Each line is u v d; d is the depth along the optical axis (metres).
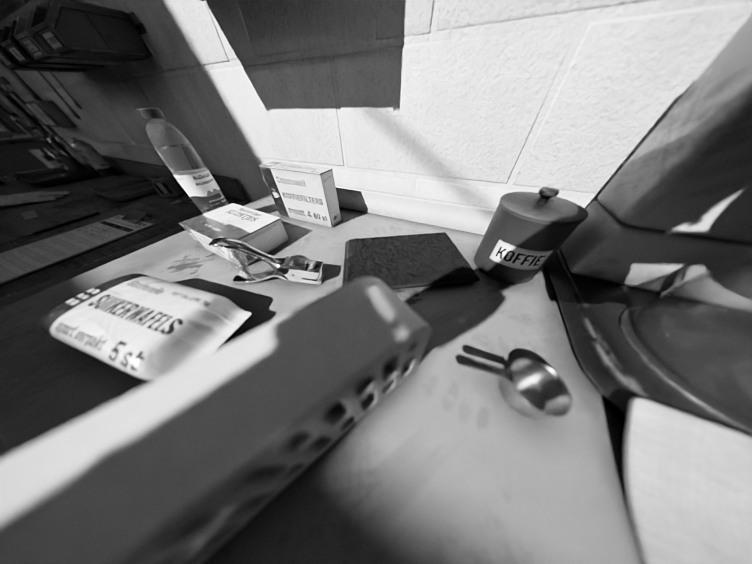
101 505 0.066
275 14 0.340
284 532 0.131
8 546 0.060
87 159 0.927
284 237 0.402
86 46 0.419
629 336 0.190
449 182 0.400
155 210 0.668
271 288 0.306
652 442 0.142
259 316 0.266
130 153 0.923
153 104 0.626
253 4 0.344
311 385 0.093
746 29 0.148
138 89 0.610
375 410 0.182
